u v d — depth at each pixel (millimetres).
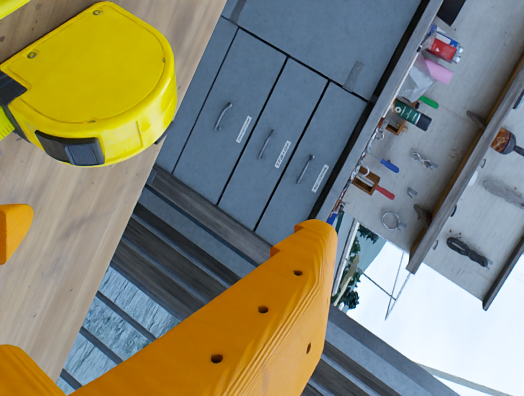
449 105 2094
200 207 1728
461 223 2100
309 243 81
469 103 2070
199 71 1725
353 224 4145
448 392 1622
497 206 2053
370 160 2206
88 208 240
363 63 1549
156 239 2079
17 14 140
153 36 162
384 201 2195
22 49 148
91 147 137
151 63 153
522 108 2009
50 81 141
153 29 164
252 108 1669
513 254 2031
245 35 1666
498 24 2023
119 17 165
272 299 65
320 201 1632
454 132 2093
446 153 2106
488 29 2035
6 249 91
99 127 134
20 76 140
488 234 2069
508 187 2037
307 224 90
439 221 1968
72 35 155
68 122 133
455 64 2080
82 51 151
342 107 1575
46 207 204
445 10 1786
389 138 2177
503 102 1878
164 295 2006
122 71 149
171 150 1772
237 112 1686
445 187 2113
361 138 1511
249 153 1679
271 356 57
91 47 153
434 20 2098
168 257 2035
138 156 264
